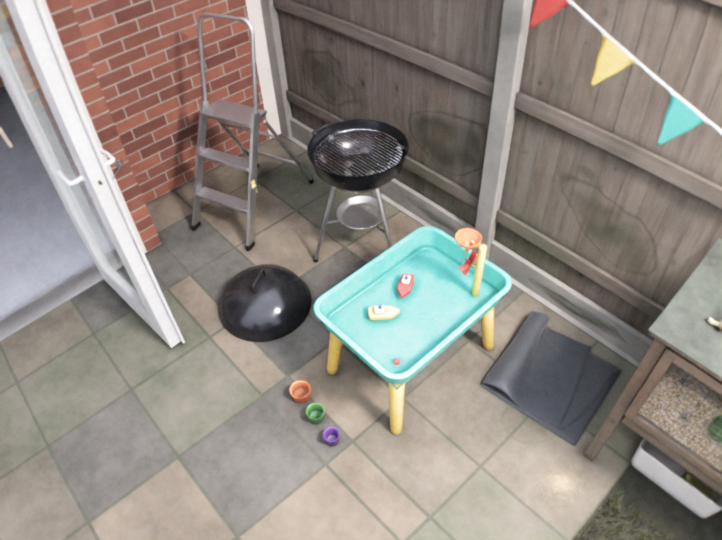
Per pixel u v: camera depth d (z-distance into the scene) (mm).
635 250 2200
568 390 2388
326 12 2899
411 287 2332
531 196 2498
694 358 1435
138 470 2209
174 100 3197
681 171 1837
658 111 1811
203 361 2588
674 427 1831
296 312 2694
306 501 2104
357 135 2752
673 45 1646
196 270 3011
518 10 1968
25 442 2299
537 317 2567
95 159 1862
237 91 3478
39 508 2086
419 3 2379
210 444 2288
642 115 1868
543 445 2220
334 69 3126
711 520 1938
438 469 2175
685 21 1574
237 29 3229
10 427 2351
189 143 3436
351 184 2437
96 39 2677
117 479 2180
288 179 3545
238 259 3056
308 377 2507
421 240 2497
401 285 2325
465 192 2803
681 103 1631
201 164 3083
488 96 2377
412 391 2435
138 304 2632
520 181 2503
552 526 1986
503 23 2051
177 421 2368
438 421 2325
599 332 2578
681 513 1971
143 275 2286
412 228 3172
